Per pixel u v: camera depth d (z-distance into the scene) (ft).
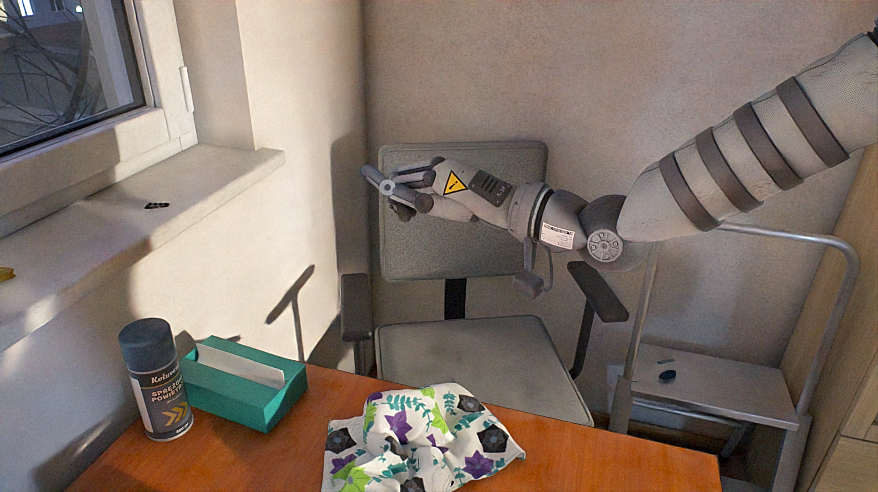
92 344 2.678
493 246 5.002
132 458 2.663
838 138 1.423
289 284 4.438
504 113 4.990
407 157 4.499
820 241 3.932
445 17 4.757
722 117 4.530
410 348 4.851
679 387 4.644
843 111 1.388
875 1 3.935
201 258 3.351
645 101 4.632
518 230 1.936
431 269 5.011
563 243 1.848
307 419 2.906
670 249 5.143
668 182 1.649
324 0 4.257
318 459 2.692
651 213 1.687
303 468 2.645
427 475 2.497
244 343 3.950
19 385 2.348
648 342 5.639
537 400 4.357
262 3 3.526
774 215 4.763
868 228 4.062
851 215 4.354
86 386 2.684
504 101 4.942
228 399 2.809
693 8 4.246
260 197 3.850
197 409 2.941
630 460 2.745
